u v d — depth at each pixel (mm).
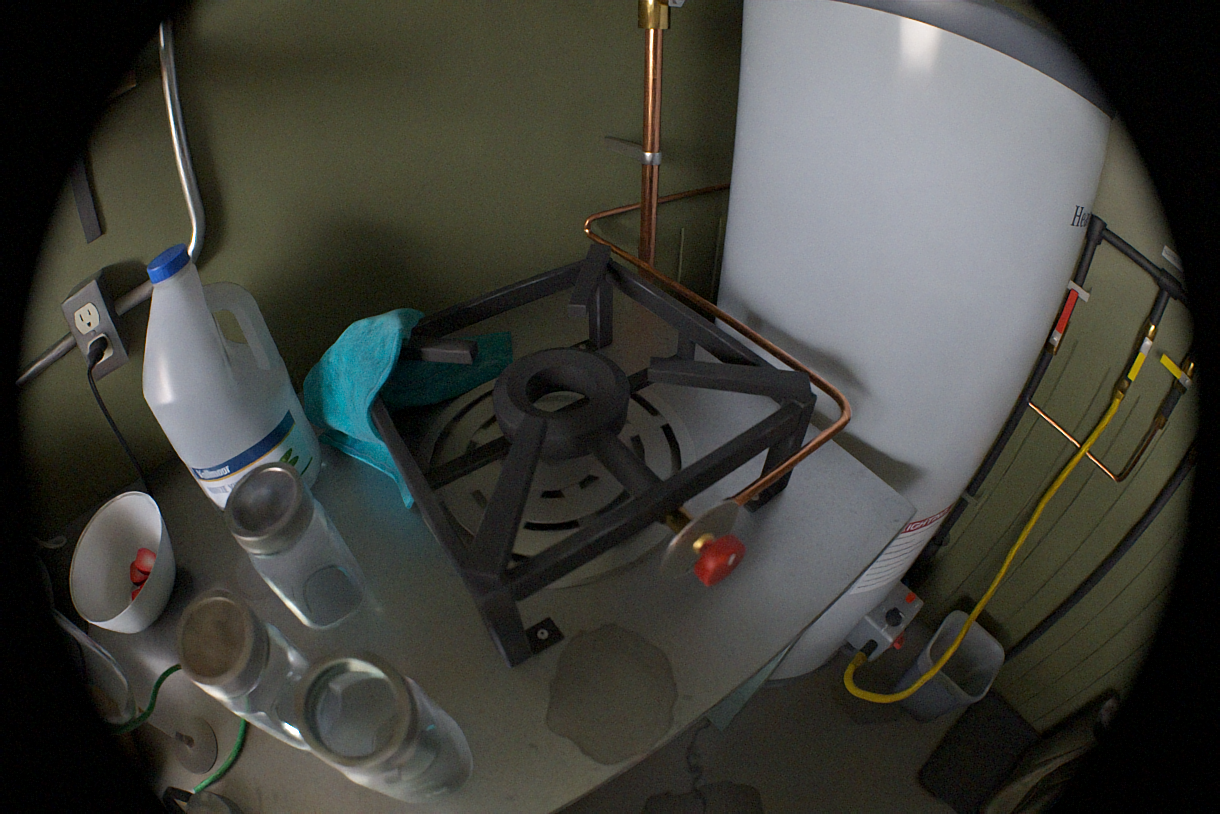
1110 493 673
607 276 587
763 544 452
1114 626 680
